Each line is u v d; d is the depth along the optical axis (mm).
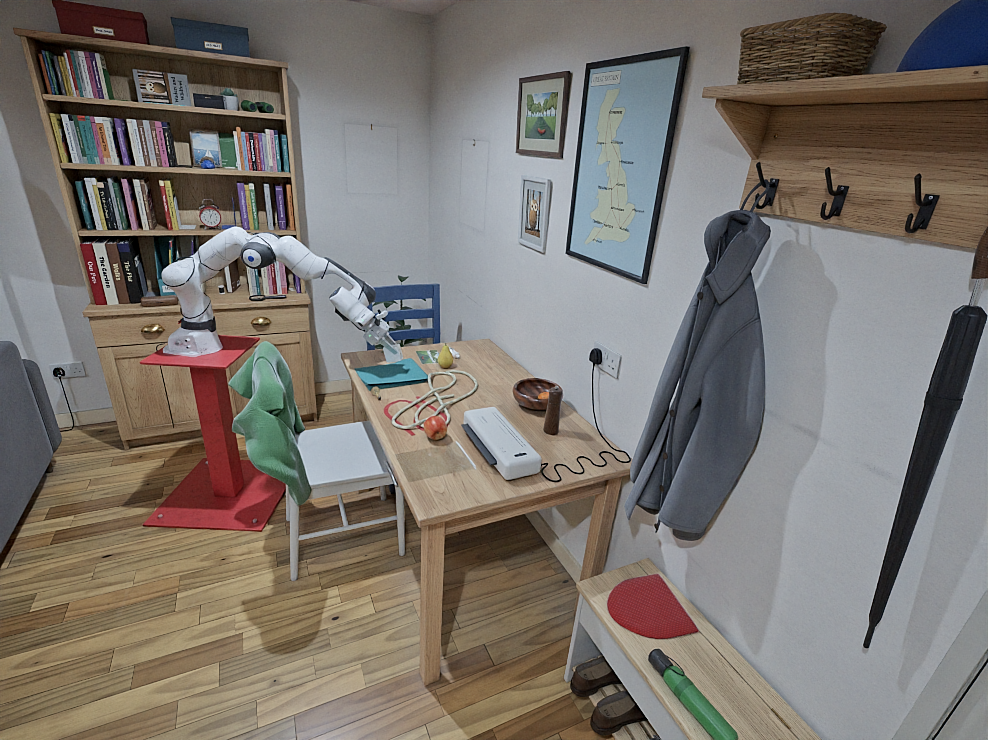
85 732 1484
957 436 892
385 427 1748
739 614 1376
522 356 2352
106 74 2265
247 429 1686
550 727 1589
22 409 2168
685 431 1287
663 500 1387
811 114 1035
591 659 1726
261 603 1927
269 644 1777
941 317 893
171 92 2418
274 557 2138
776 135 1105
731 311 1160
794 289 1130
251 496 2460
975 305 816
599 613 1457
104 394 2932
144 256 2725
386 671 1717
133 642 1748
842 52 869
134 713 1541
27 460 2155
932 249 893
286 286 2860
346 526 2042
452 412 1878
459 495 1441
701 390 1235
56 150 2226
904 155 898
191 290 2000
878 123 929
